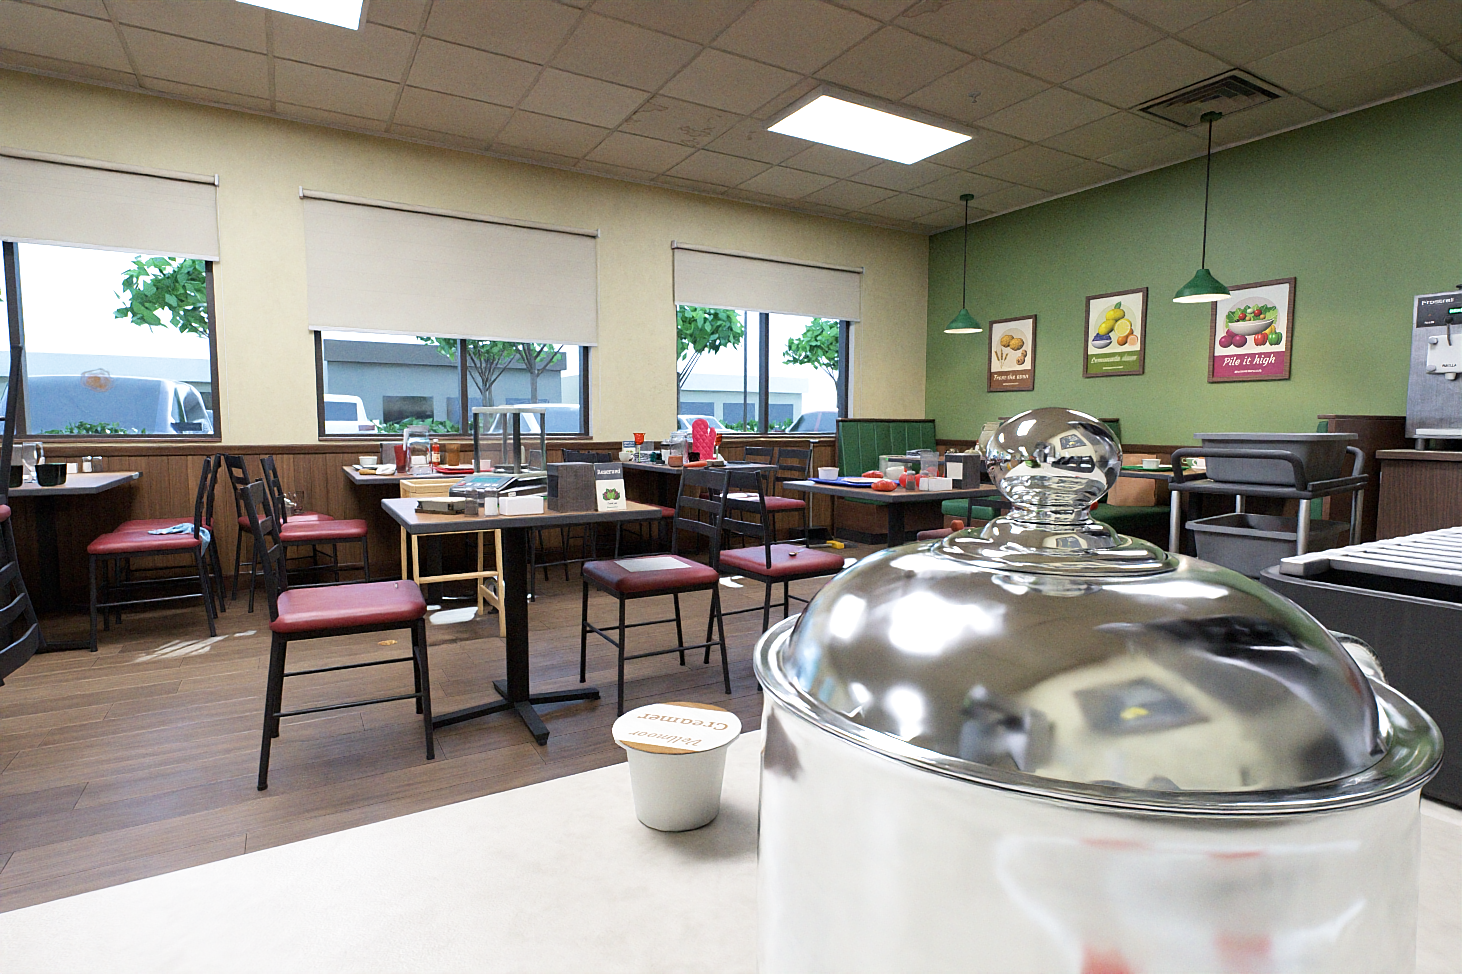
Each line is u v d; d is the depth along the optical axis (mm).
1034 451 106
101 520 4183
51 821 1906
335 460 4752
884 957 86
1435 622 226
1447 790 225
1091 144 4906
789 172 5475
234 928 170
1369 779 78
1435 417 3632
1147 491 5148
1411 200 4118
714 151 5074
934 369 7197
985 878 79
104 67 3910
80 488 3156
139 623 3781
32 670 3060
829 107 4238
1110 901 74
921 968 83
